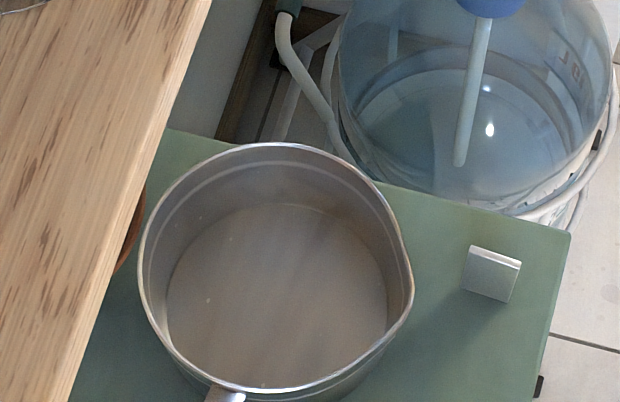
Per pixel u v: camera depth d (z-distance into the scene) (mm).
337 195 829
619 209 1806
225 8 1644
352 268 846
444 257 851
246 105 1873
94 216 454
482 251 787
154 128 472
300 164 813
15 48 479
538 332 832
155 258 804
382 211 789
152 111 469
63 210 455
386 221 790
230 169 812
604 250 1785
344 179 805
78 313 443
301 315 835
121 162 462
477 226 858
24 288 445
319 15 1837
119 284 848
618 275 1773
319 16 1837
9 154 463
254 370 823
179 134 886
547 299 840
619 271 1775
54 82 473
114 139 465
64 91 472
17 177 460
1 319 442
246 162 811
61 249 450
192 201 818
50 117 468
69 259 449
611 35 1663
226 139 1808
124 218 464
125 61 475
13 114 469
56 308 443
